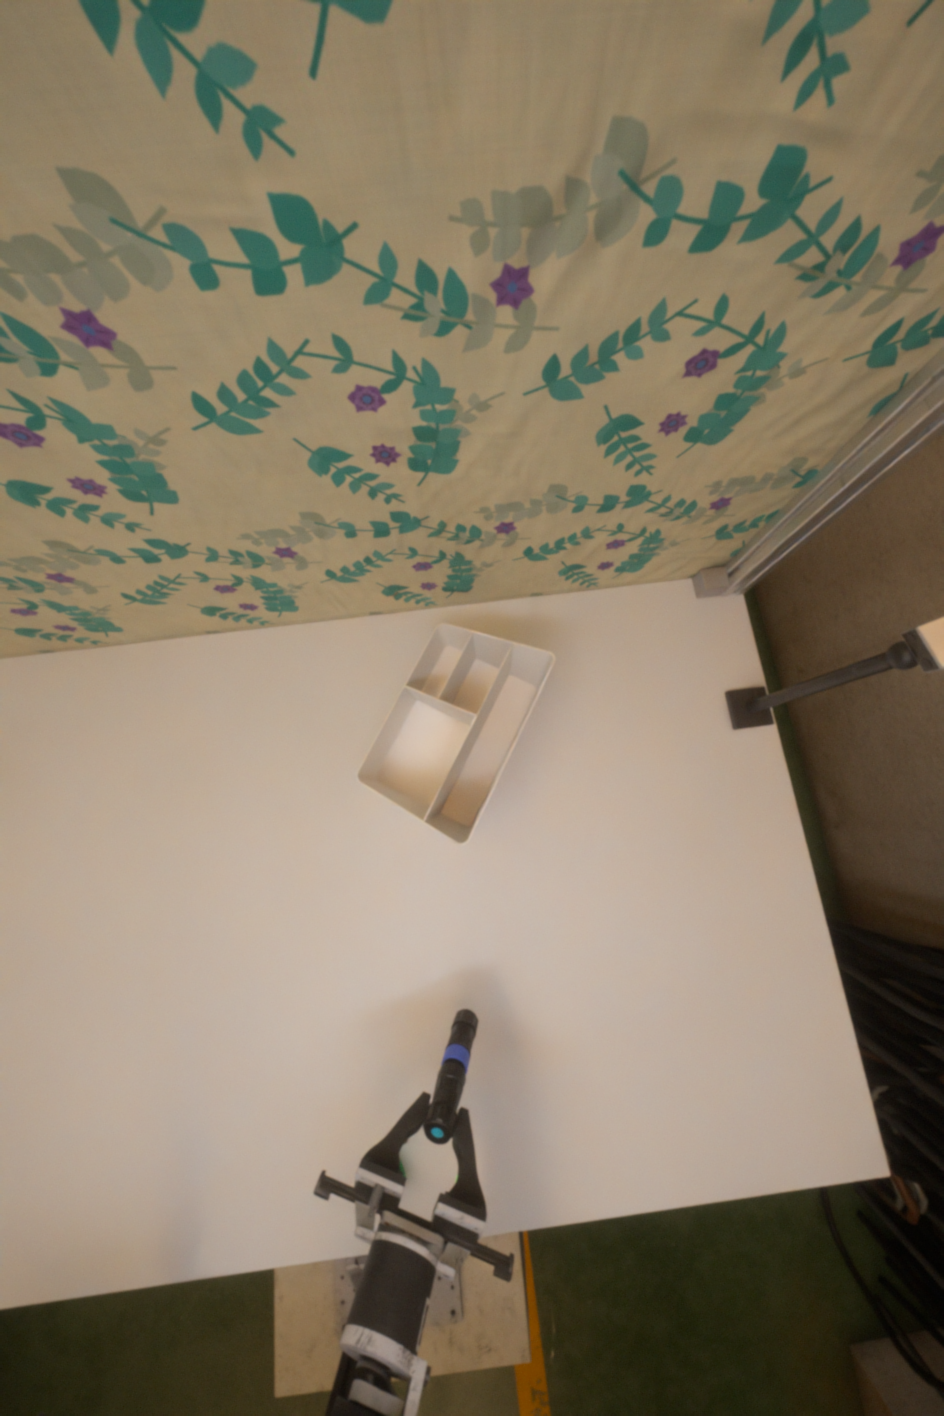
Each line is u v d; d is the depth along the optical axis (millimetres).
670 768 686
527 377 348
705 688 712
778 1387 1142
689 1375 1148
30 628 640
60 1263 561
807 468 502
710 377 369
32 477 383
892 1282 1186
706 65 204
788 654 1468
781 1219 1215
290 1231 567
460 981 626
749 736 696
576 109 213
